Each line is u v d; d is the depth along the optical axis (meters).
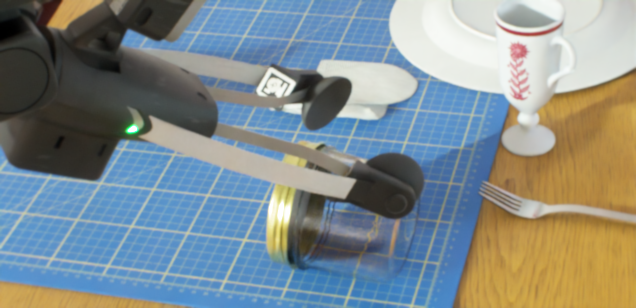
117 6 0.625
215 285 1.013
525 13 1.080
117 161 1.155
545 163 1.103
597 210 1.034
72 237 1.075
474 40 1.229
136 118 0.643
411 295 0.984
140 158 1.156
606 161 1.098
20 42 0.540
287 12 1.336
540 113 1.161
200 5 0.629
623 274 0.986
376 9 1.325
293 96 0.773
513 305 0.970
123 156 1.160
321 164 0.720
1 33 0.543
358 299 0.986
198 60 0.741
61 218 1.097
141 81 0.645
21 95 0.553
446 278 0.996
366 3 1.337
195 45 1.301
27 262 1.055
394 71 1.219
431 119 1.164
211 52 1.287
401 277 1.001
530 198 1.068
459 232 1.037
